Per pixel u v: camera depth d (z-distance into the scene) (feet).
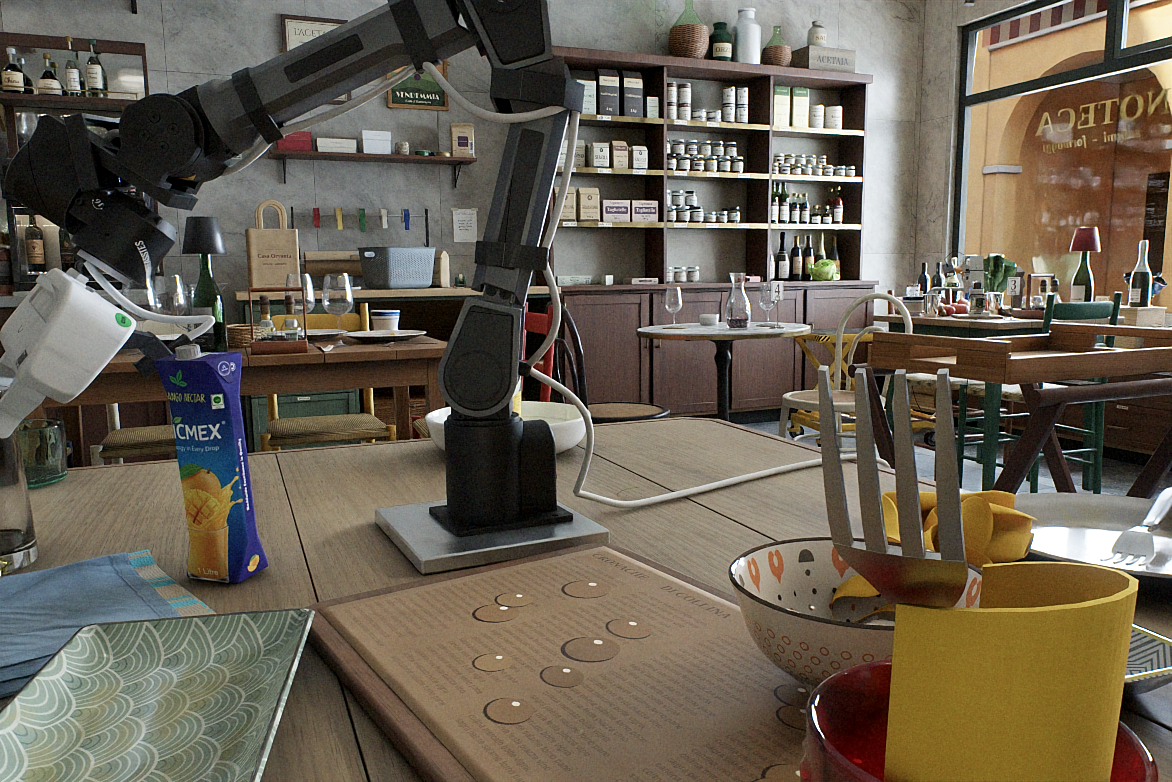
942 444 0.502
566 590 1.840
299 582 2.014
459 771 1.177
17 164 2.115
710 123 17.439
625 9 17.384
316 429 9.784
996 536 1.801
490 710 1.338
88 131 2.238
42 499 2.803
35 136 2.127
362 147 15.314
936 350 5.336
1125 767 1.230
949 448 0.501
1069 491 5.543
